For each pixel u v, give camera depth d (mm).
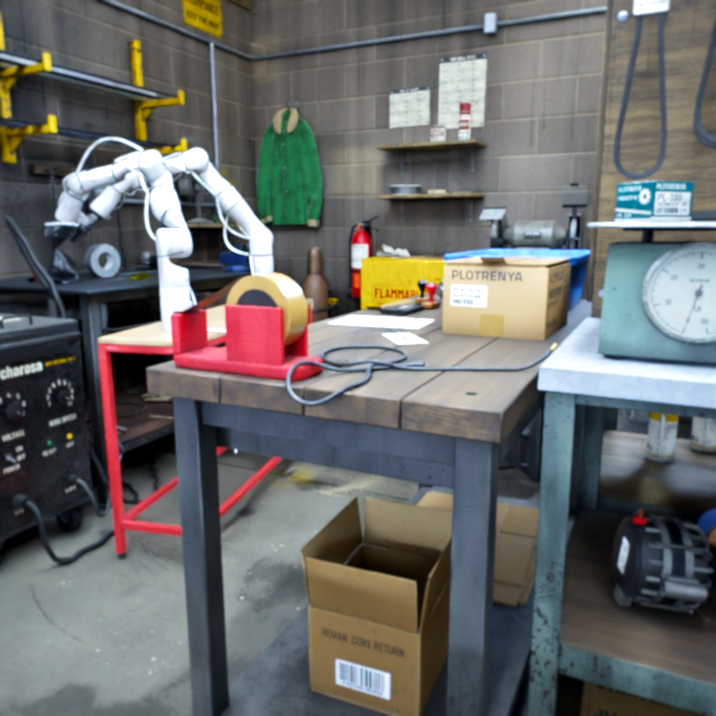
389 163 4015
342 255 4275
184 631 1728
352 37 3972
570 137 3528
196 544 1085
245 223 2770
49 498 2105
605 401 809
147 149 3431
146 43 3460
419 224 4000
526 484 2708
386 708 1161
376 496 2591
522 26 3533
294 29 4134
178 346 1002
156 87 3552
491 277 1259
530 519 1887
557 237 3343
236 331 944
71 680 1542
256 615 1798
